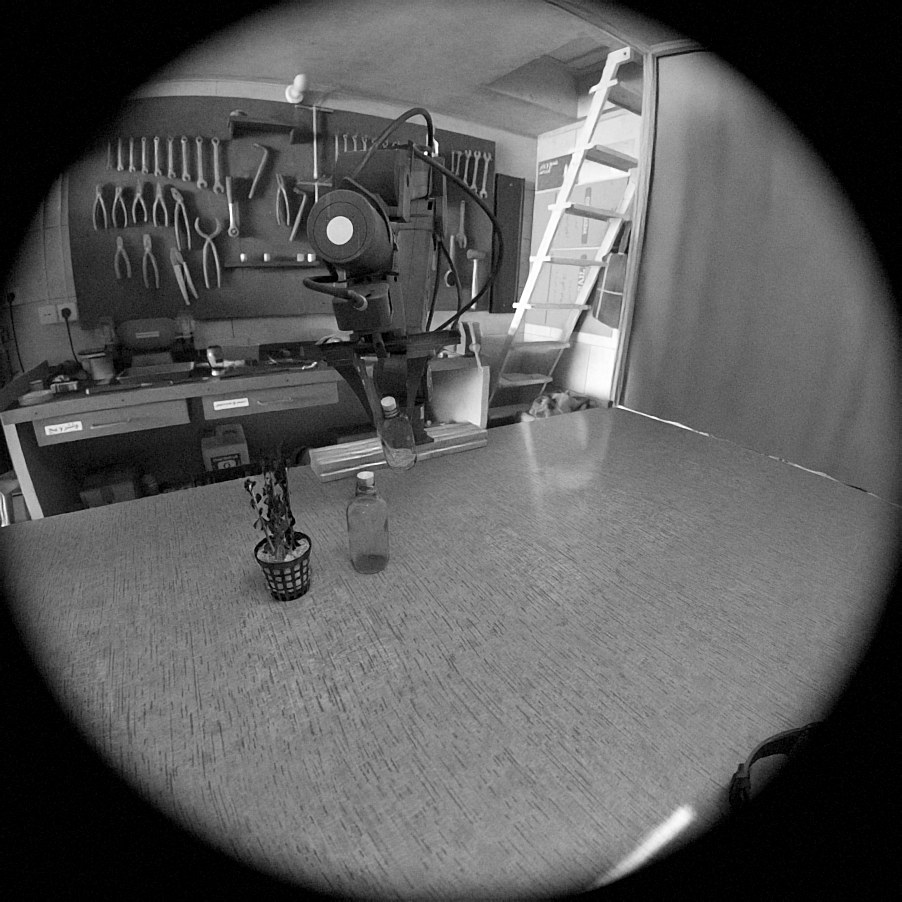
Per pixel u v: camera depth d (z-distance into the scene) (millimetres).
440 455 669
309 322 1992
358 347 423
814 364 621
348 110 1744
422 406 627
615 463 662
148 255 1522
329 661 302
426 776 225
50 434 1103
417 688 283
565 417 886
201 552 417
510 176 2259
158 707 250
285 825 192
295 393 1476
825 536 459
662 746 238
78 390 1209
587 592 380
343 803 207
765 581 387
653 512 518
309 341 2001
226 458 1778
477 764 233
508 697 277
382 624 339
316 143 1700
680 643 319
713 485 592
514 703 273
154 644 301
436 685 286
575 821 199
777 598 363
